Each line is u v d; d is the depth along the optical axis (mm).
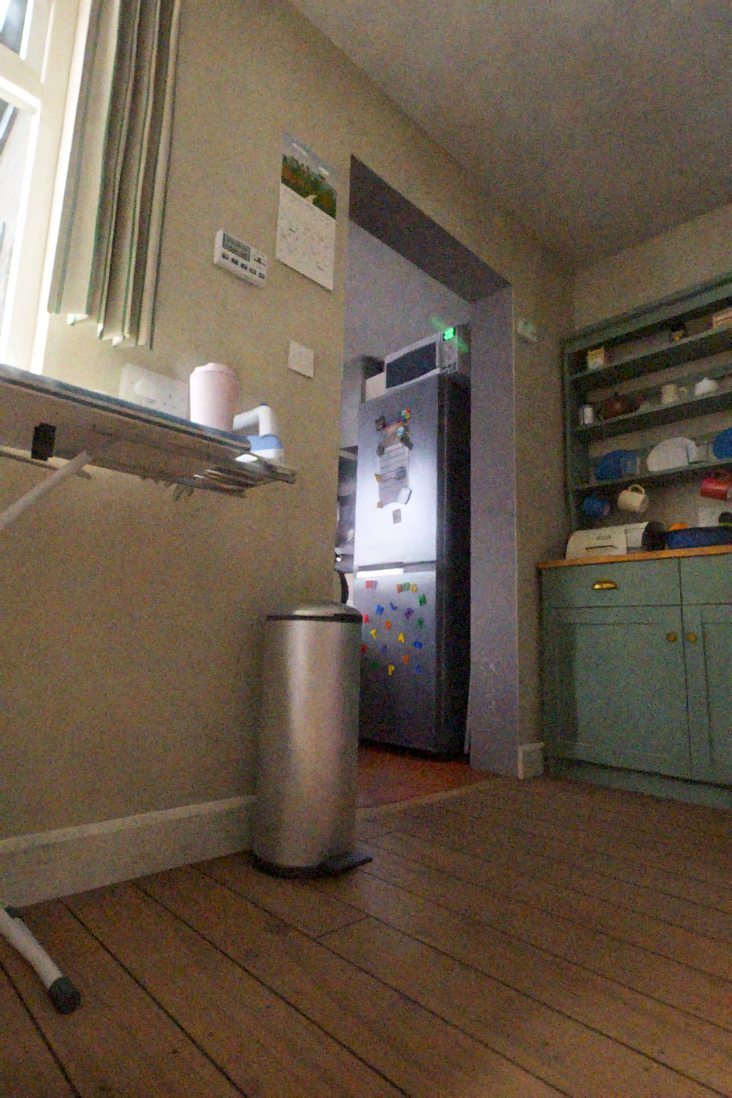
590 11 1799
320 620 1309
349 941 976
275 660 1321
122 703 1239
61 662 1164
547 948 973
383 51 1939
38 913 1041
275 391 1606
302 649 1299
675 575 2062
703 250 2590
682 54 1919
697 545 2089
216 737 1381
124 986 831
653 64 1955
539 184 2473
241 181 1596
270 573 1535
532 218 2670
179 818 1285
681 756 1970
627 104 2100
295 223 1707
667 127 2187
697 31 1847
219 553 1435
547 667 2365
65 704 1162
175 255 1432
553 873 1300
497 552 2456
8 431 980
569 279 3008
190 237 1467
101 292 1160
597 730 2193
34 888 1081
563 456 2765
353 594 2973
